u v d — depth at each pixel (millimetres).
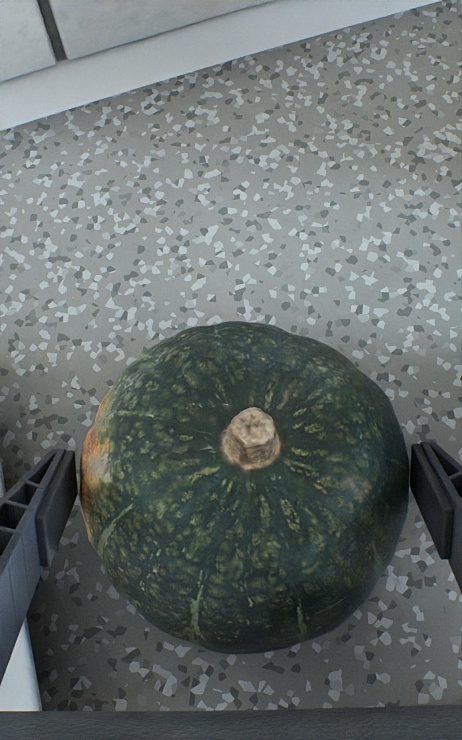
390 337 236
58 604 211
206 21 278
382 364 233
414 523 214
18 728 54
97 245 255
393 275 244
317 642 203
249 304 243
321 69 279
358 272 245
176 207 259
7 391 237
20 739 52
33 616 210
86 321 244
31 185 266
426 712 56
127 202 261
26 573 155
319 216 254
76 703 201
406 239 249
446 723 53
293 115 271
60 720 55
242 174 263
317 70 279
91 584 213
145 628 207
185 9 266
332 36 285
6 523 167
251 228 254
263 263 249
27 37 255
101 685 202
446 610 204
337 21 285
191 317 243
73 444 229
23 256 255
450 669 198
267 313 242
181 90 279
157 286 248
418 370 231
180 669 202
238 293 245
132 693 201
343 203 256
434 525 169
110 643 206
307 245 250
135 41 276
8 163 271
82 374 237
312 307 241
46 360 240
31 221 261
